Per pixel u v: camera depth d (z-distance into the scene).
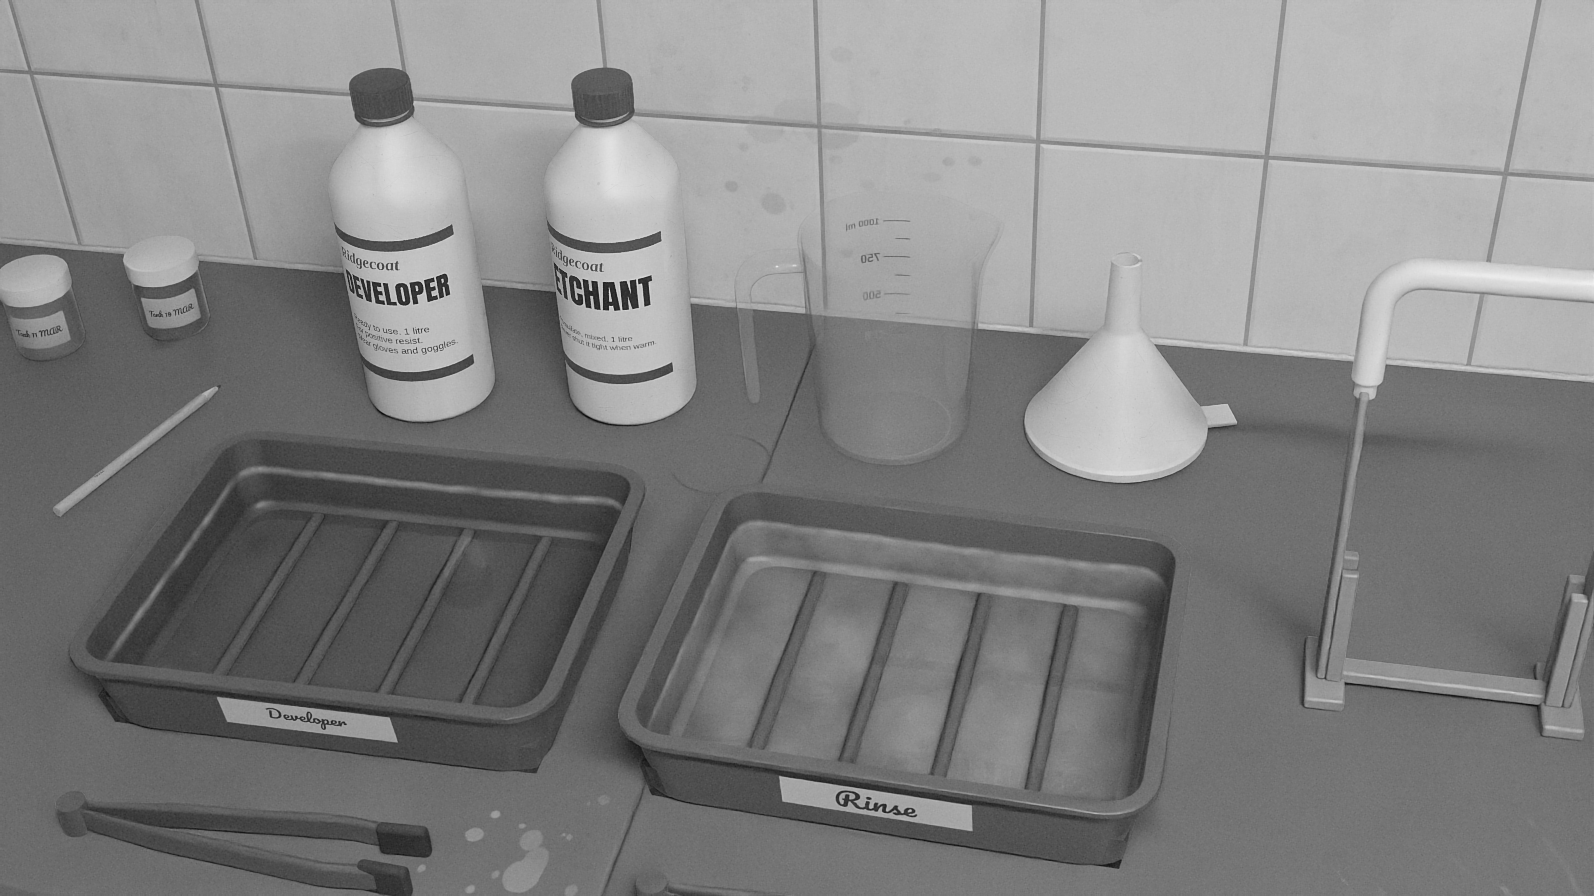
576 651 1.089
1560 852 1.023
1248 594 1.193
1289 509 1.257
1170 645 1.074
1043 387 1.375
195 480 1.227
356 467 1.256
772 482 1.299
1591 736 1.088
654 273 1.289
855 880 1.025
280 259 1.544
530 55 1.391
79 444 1.363
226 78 1.457
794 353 1.421
